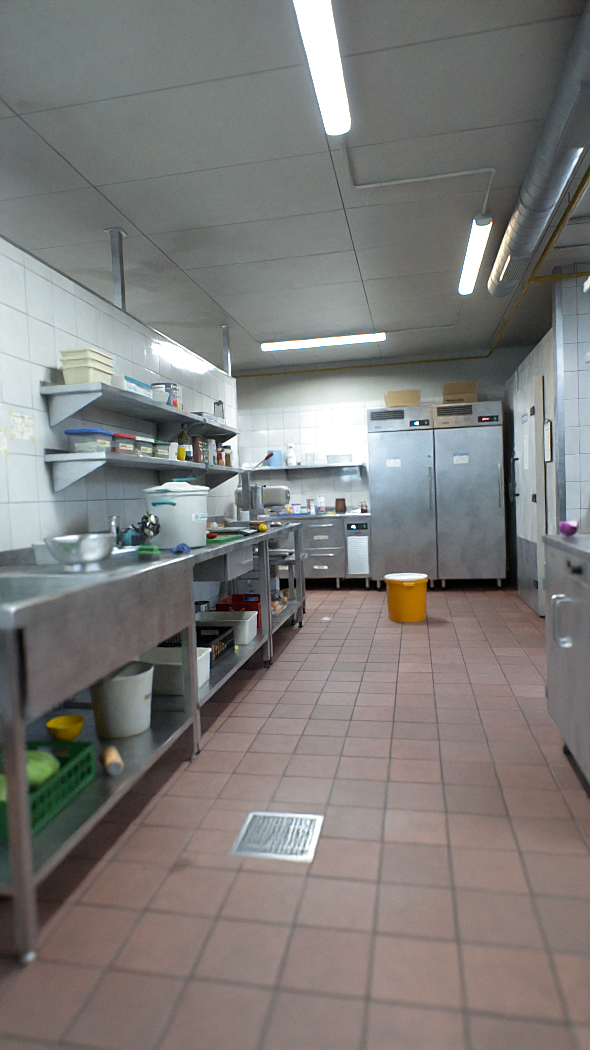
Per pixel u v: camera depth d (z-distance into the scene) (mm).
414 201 3411
